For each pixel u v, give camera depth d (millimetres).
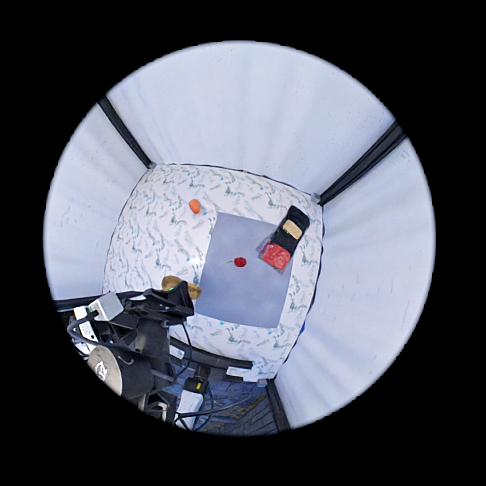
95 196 213
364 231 189
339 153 197
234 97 147
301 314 329
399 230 73
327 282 301
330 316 223
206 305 332
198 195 434
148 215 410
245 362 264
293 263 377
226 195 435
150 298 102
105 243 332
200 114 211
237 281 356
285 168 378
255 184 453
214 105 178
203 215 412
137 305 94
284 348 290
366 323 97
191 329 307
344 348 108
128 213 412
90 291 202
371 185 153
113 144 180
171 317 124
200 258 374
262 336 309
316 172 320
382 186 114
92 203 204
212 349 288
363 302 135
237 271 364
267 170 434
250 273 364
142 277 343
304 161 309
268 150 326
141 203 426
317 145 222
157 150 374
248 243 388
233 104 171
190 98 145
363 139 100
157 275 351
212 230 399
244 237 392
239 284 354
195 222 405
